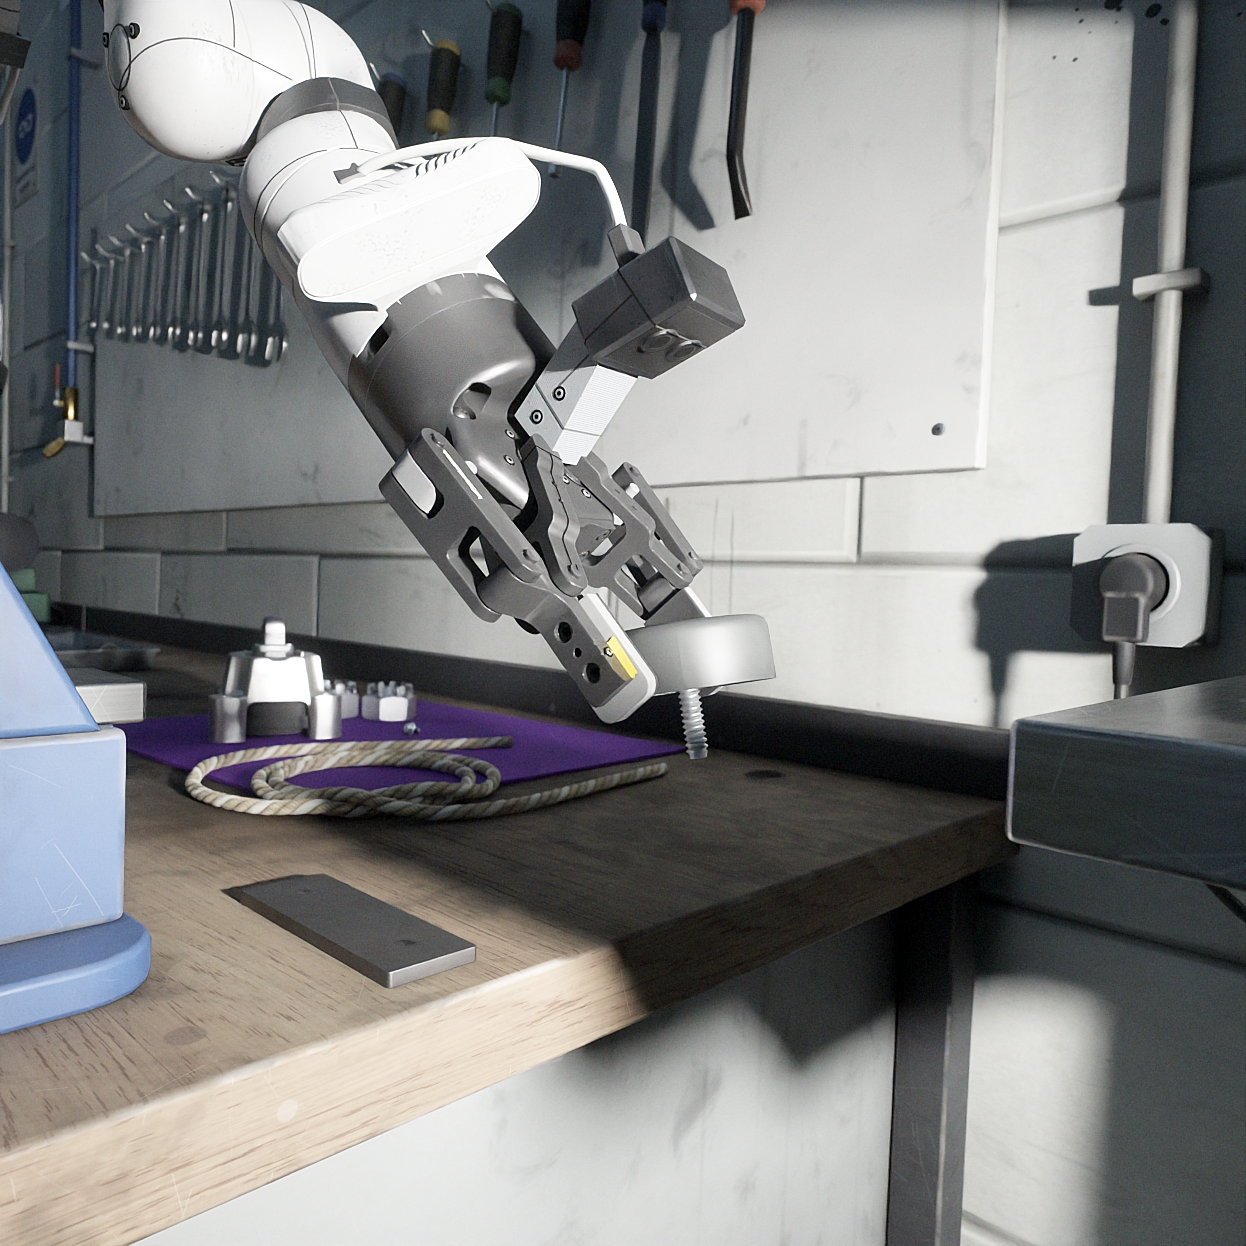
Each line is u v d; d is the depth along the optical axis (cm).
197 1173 28.0
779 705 83.0
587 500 35.7
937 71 72.9
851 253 78.0
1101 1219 67.1
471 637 116.4
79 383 215.2
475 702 112.9
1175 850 20.5
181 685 118.8
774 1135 60.6
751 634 31.1
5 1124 25.6
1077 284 67.9
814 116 80.4
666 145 91.7
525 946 39.1
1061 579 68.7
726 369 86.9
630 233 32.4
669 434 91.6
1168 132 61.9
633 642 30.8
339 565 137.7
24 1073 28.1
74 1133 25.6
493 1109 44.0
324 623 140.7
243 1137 28.9
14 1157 24.6
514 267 107.4
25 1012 30.6
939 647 75.1
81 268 214.0
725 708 87.1
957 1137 70.1
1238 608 61.2
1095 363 67.1
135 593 192.3
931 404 73.3
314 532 142.7
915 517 76.4
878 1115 70.2
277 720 81.9
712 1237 56.5
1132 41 65.4
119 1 38.6
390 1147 40.1
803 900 50.1
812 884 50.7
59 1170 25.3
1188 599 58.6
